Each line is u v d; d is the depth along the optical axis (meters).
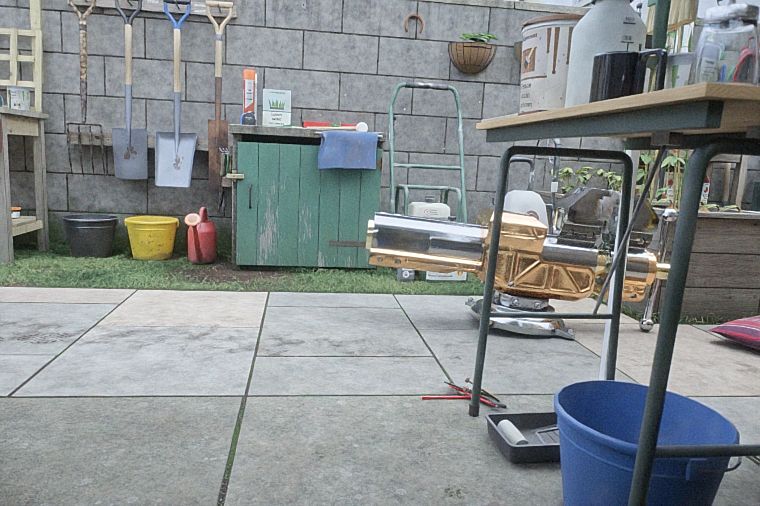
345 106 3.465
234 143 2.918
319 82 3.422
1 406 1.351
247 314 2.225
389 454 1.220
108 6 3.187
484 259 2.120
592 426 1.098
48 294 2.365
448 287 2.880
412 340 2.005
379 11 3.397
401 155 3.559
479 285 2.913
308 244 3.033
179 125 3.264
